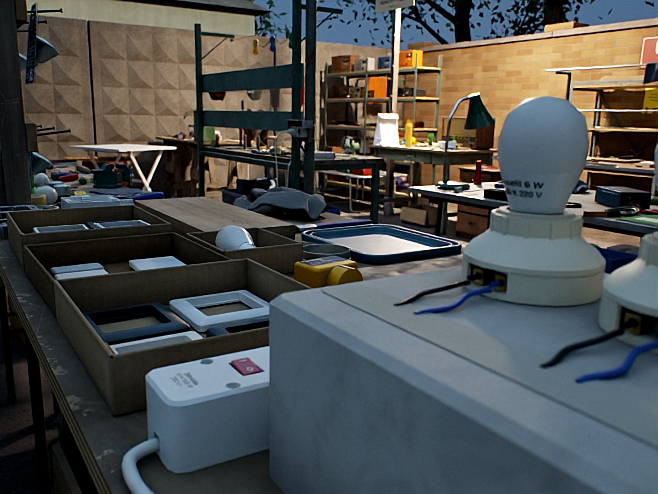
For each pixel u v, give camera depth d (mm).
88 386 431
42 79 6522
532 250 301
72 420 398
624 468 160
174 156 6986
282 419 308
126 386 387
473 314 284
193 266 611
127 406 390
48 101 6597
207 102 7543
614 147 6382
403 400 223
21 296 636
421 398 214
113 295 574
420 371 219
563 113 296
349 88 7921
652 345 231
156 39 7083
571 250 302
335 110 8541
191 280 612
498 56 7540
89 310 565
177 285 606
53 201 1894
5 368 2387
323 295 309
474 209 5304
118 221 922
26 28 6362
